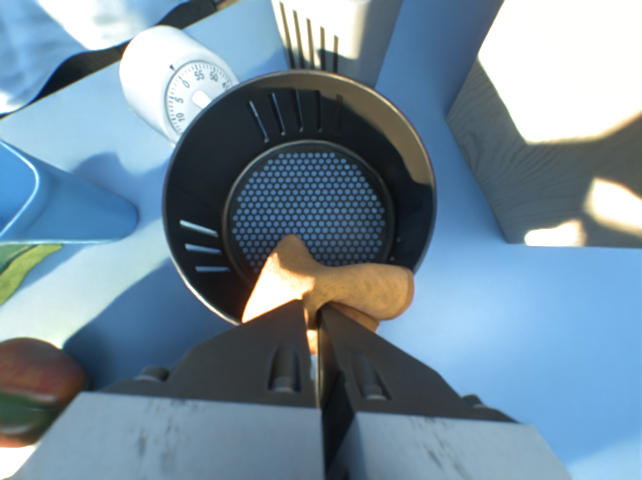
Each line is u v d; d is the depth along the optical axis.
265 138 0.244
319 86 0.182
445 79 0.265
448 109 0.261
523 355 0.229
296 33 0.183
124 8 0.254
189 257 0.172
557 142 0.151
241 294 0.205
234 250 0.244
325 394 0.072
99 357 0.237
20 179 0.189
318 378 0.085
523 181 0.190
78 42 0.269
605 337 0.229
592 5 0.109
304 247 0.204
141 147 0.264
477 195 0.248
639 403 0.221
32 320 0.243
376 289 0.120
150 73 0.173
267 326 0.078
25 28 0.243
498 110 0.185
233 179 0.250
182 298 0.243
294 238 0.197
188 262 0.167
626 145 0.118
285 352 0.067
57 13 0.240
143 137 0.265
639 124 0.110
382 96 0.167
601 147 0.129
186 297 0.243
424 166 0.165
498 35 0.159
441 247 0.243
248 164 0.255
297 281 0.118
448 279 0.239
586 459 0.217
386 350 0.078
